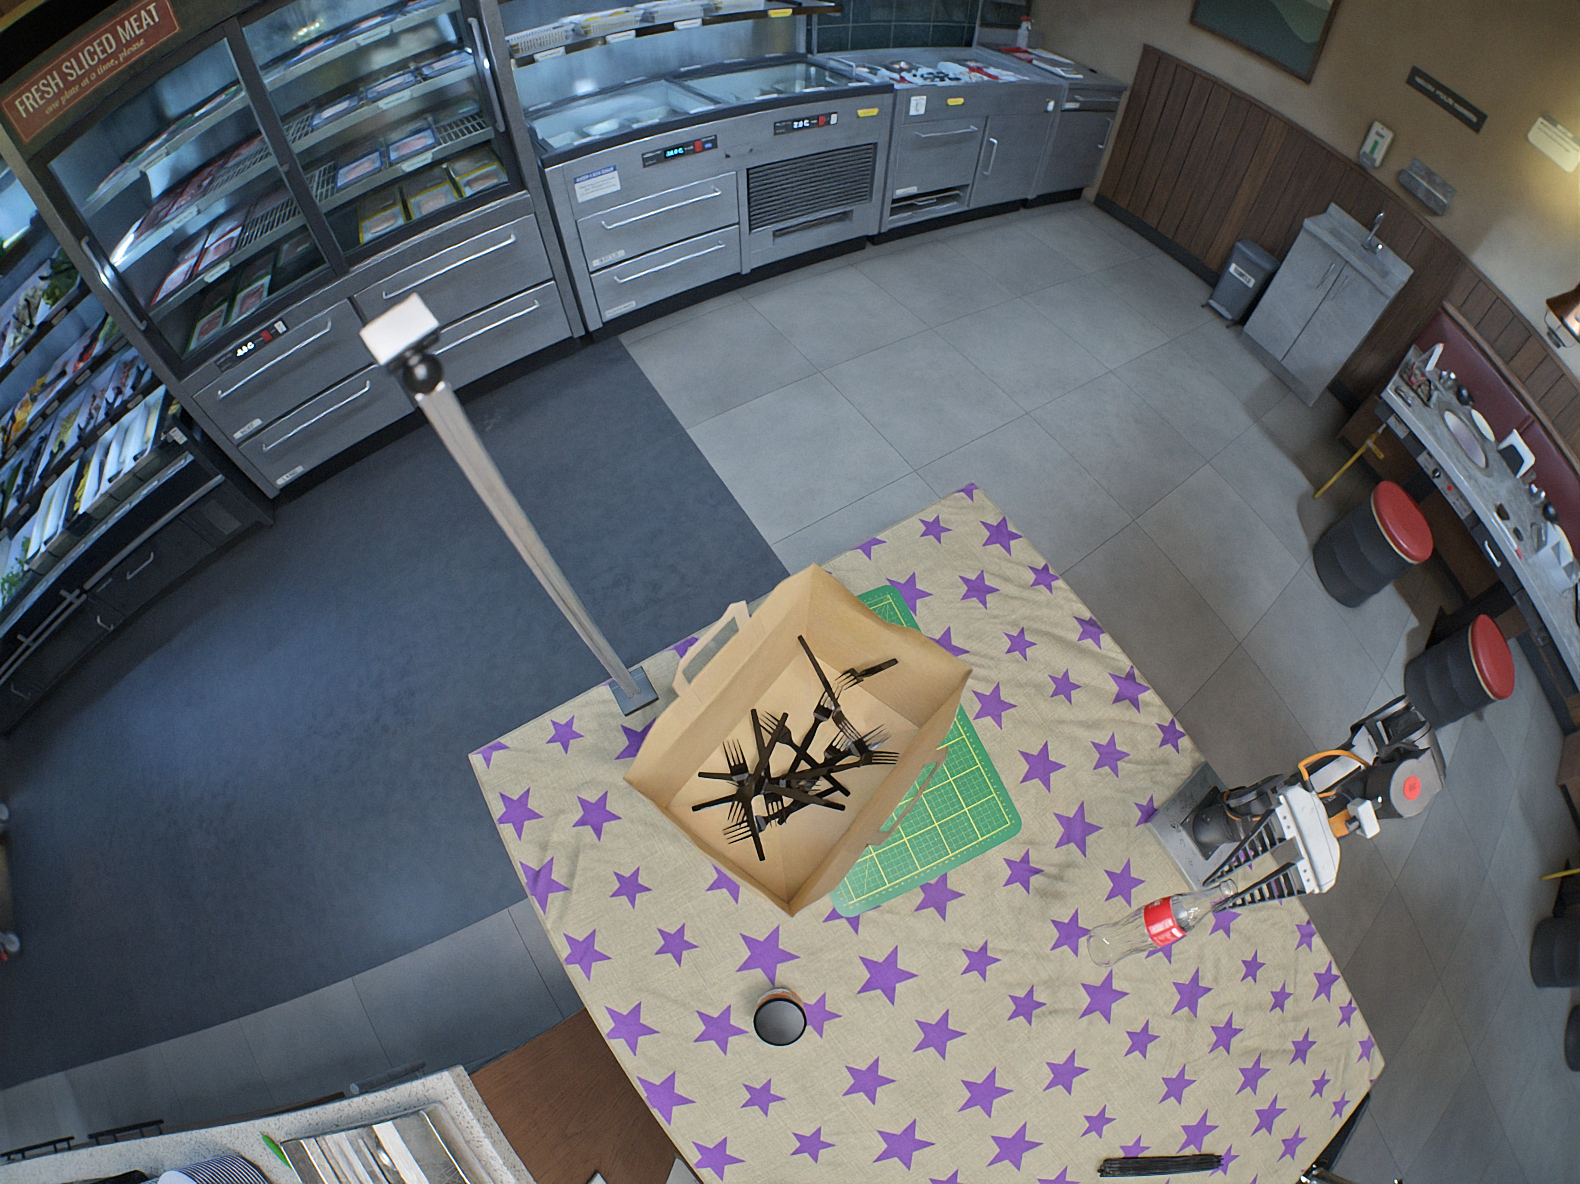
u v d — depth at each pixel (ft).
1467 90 2.629
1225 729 5.128
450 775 5.053
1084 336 8.091
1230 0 5.014
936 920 2.369
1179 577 6.026
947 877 2.465
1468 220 3.823
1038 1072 1.964
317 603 5.954
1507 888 3.382
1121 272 9.140
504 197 5.540
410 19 3.456
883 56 7.789
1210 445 7.049
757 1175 1.771
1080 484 6.665
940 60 8.244
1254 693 5.297
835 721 2.729
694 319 8.156
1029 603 3.144
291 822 4.693
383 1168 1.329
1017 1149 1.765
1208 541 6.266
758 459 6.836
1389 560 4.864
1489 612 4.397
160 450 4.922
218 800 4.709
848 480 6.677
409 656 5.648
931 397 7.339
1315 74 4.763
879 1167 1.778
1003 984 2.199
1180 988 2.081
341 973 3.996
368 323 5.659
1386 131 4.186
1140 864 2.424
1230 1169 1.453
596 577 6.099
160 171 3.611
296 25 3.477
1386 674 5.260
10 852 3.616
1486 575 5.100
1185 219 8.863
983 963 2.256
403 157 4.680
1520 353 3.910
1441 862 3.910
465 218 5.352
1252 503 6.563
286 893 4.318
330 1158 1.294
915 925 2.362
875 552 3.311
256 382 5.089
